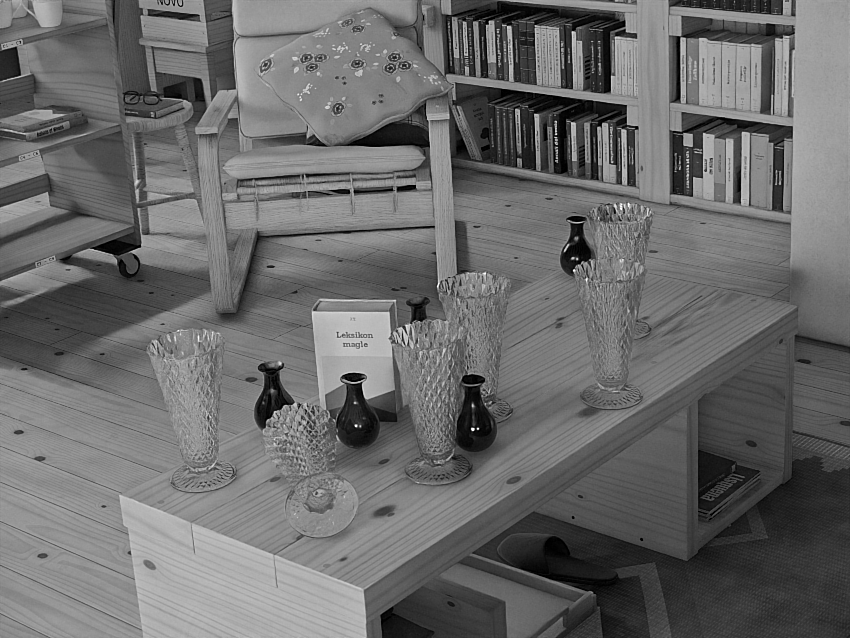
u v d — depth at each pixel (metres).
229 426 3.954
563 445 2.844
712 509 3.302
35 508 3.618
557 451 2.824
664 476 3.194
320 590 2.504
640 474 3.231
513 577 3.173
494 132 5.727
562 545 3.248
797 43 3.983
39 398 4.181
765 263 4.774
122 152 4.834
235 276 4.871
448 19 5.700
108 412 4.074
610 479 3.286
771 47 5.000
